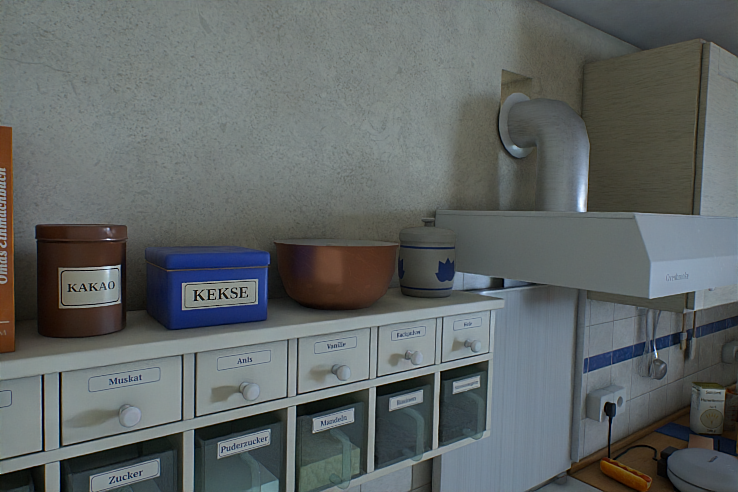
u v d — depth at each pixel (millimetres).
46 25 711
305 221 981
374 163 1074
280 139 939
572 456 1558
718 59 1314
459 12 1201
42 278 615
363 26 1037
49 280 610
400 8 1092
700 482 1416
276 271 950
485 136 1282
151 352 603
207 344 643
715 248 976
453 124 1211
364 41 1040
